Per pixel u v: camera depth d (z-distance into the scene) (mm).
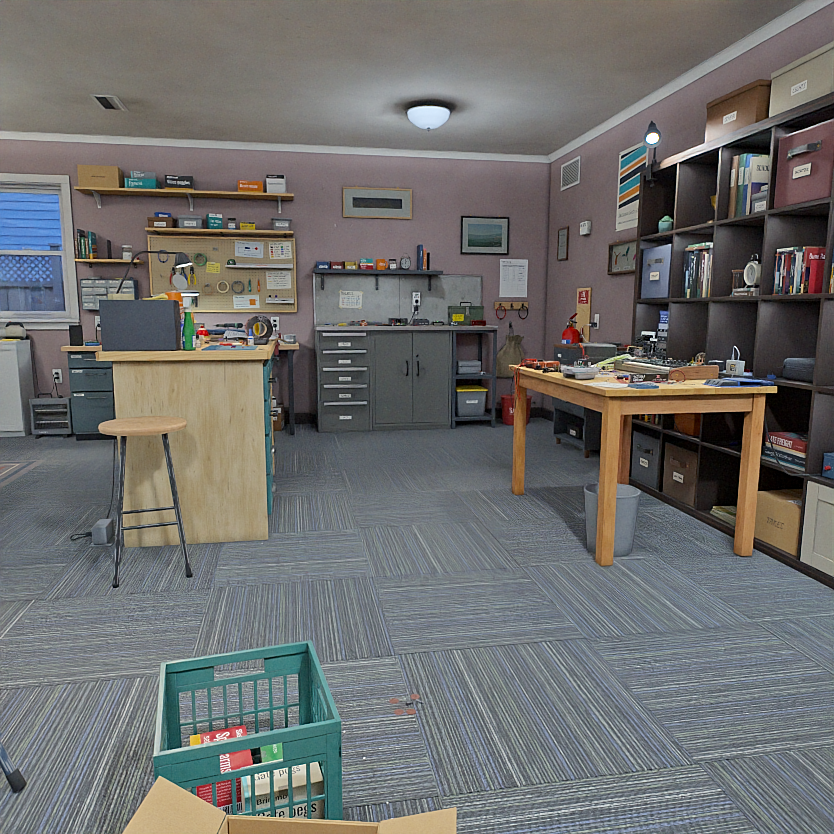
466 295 6282
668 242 3881
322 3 3127
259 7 3170
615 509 2713
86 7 3175
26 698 1802
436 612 2323
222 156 5731
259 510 3027
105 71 4026
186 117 4981
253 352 2868
